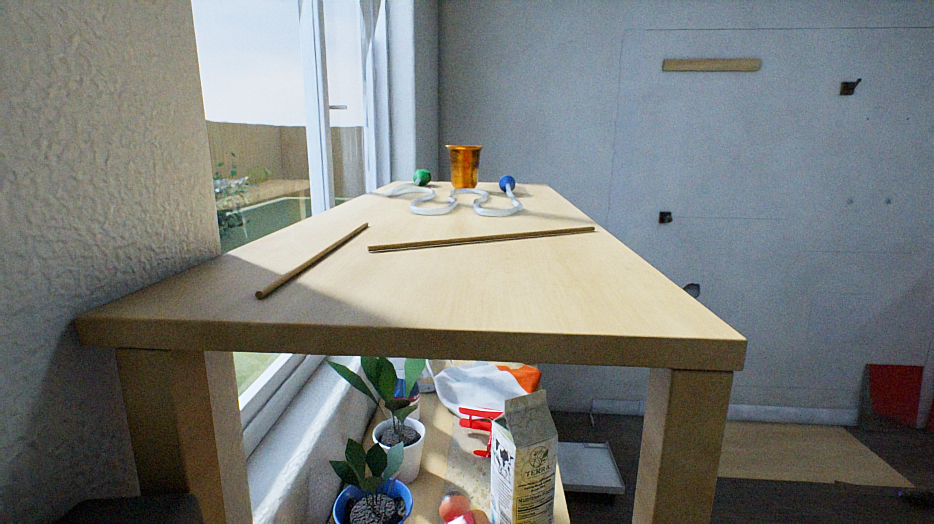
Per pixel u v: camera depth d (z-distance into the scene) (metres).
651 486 0.294
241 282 0.351
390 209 0.728
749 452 2.254
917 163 2.157
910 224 2.224
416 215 0.673
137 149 0.335
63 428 0.282
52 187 0.271
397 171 1.623
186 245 0.392
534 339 0.265
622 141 2.214
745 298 2.362
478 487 0.834
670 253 2.331
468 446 0.945
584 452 2.112
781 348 2.413
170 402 0.292
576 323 0.278
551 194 0.957
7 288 0.247
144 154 0.342
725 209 2.262
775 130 2.162
